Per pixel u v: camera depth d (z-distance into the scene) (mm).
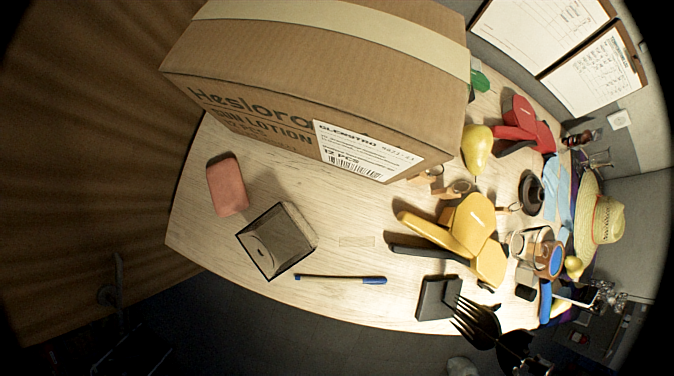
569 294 200
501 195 317
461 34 138
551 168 319
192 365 1059
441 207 317
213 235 315
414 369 1059
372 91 129
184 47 139
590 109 196
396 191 321
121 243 273
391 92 129
